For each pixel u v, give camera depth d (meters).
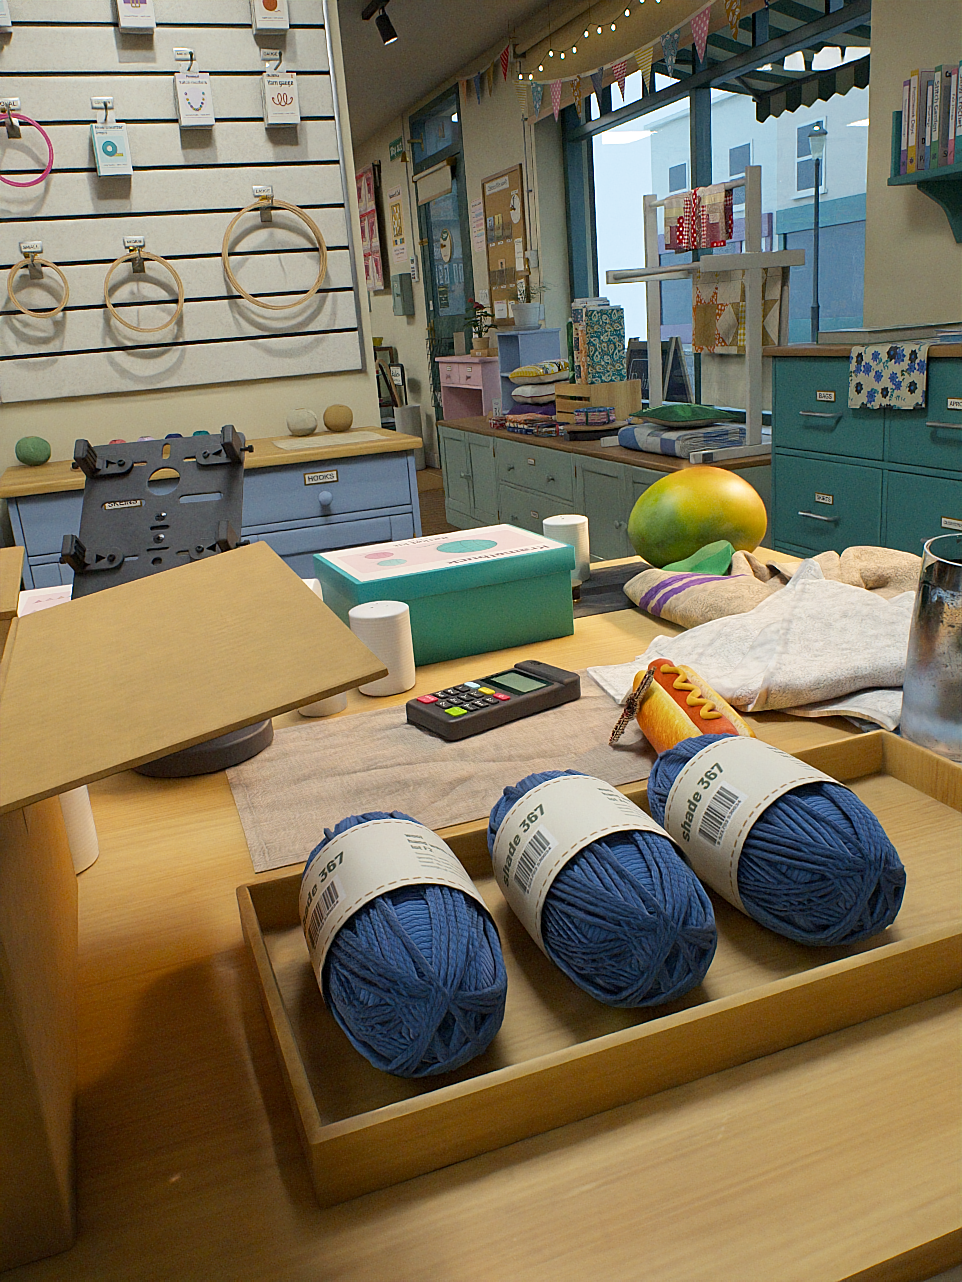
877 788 0.631
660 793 0.541
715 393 4.009
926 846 0.561
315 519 2.409
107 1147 0.403
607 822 0.454
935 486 2.492
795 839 0.455
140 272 2.521
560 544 0.977
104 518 0.744
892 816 0.596
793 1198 0.355
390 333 8.685
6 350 2.465
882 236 3.311
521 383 5.181
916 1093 0.396
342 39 5.423
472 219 6.537
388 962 0.391
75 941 0.532
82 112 2.399
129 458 0.762
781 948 0.484
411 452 2.447
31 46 2.333
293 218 2.612
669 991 0.422
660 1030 0.399
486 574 0.937
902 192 3.201
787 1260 0.332
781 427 3.010
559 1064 0.386
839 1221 0.345
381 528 2.469
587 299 4.664
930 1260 0.337
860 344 2.733
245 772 0.737
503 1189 0.368
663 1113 0.397
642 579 1.041
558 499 4.370
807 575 0.926
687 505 1.103
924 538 2.516
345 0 4.785
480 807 0.655
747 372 3.457
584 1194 0.363
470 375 6.095
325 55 2.545
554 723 0.779
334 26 2.552
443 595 0.930
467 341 7.001
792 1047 0.426
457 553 0.975
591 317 4.536
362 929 0.409
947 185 2.940
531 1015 0.452
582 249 5.699
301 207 2.621
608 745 0.732
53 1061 0.383
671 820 0.523
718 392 3.980
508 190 5.920
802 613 0.829
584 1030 0.440
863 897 0.444
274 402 2.724
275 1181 0.380
